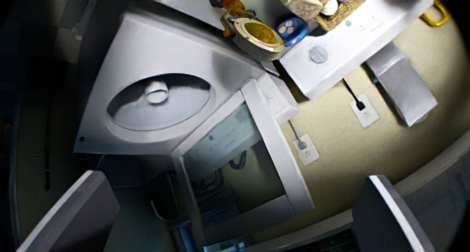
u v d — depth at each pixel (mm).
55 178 1200
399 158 666
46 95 1413
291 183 672
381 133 728
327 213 850
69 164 1337
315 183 908
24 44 975
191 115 1069
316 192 899
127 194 1560
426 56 583
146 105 1146
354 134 808
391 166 686
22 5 741
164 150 1123
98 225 65
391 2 512
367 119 768
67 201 56
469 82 440
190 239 1557
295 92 1010
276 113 843
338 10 579
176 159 1116
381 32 567
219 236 857
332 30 664
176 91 1195
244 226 777
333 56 683
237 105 866
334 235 611
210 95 952
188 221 1420
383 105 726
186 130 1045
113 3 597
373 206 60
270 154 739
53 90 1462
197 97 1119
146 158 1647
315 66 726
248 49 339
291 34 686
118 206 80
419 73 612
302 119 977
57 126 1397
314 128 934
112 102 990
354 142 805
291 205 661
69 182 1269
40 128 1271
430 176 392
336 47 670
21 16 797
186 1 467
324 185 878
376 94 748
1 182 2106
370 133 760
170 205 1639
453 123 504
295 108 833
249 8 548
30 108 1259
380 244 50
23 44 969
